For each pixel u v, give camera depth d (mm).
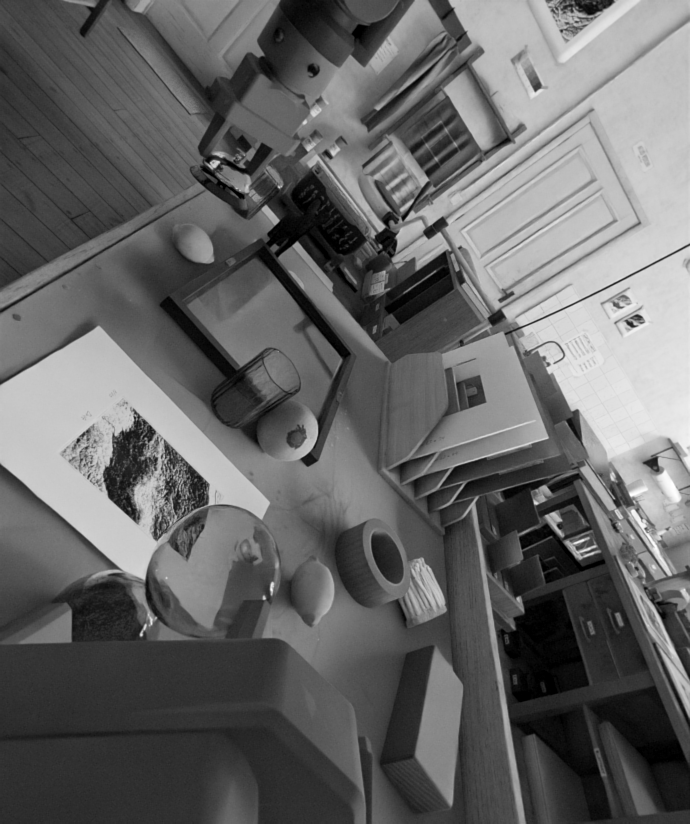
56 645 96
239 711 77
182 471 523
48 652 94
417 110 3620
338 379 923
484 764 636
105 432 471
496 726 659
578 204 3878
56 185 1948
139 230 679
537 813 2104
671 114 3496
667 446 5050
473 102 3575
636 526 4695
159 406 540
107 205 2144
